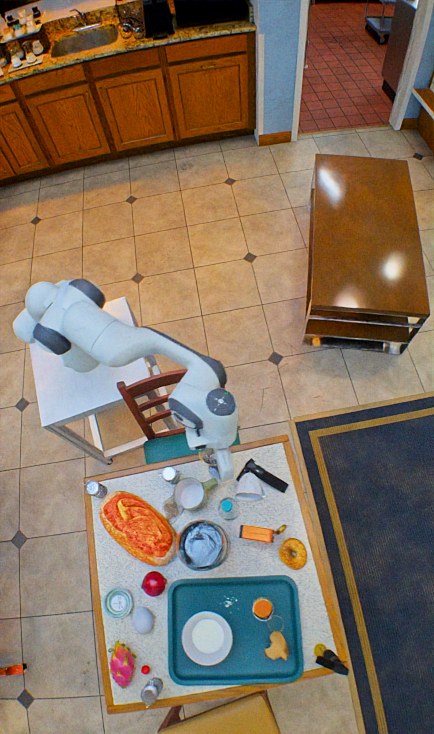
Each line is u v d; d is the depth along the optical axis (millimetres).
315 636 1111
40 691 1699
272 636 1104
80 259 2772
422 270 1977
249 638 1121
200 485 1318
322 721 1575
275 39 2377
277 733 1217
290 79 2653
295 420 2160
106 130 2888
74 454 2183
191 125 2958
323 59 3693
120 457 2155
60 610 1854
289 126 3011
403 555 1839
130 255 2747
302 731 1564
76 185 3118
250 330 2420
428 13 2207
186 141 3173
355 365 2269
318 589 1165
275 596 1164
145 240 2794
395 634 1698
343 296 1946
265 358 2333
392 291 1937
